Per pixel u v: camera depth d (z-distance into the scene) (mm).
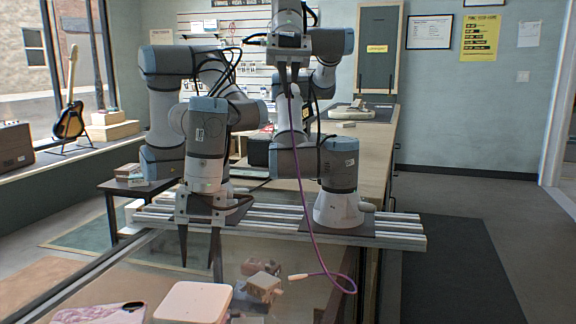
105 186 2748
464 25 4195
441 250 2845
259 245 1412
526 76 4135
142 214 1046
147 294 2348
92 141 4457
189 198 629
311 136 1925
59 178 3602
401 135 4684
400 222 978
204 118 612
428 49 4348
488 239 3008
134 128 4834
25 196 3288
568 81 3897
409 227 950
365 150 1845
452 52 4297
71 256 2809
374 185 1351
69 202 3731
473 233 3111
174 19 5202
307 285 1393
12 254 2844
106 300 2293
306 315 1426
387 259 2733
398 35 4332
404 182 4372
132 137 4660
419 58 4413
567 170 4774
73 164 3744
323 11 4601
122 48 5047
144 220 1028
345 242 926
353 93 4624
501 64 4184
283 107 1010
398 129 4677
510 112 4271
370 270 1304
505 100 4257
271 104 4945
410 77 4492
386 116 2801
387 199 1820
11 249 2918
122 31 5025
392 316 2138
